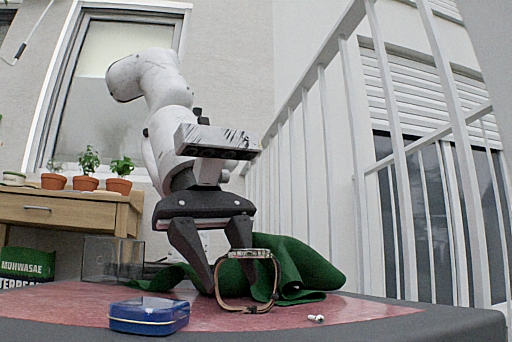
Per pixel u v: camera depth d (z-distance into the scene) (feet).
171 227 0.965
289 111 2.915
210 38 5.990
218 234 4.926
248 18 6.377
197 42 5.890
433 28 1.090
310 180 2.356
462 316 0.624
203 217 1.064
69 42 5.476
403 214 1.232
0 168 4.310
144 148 1.598
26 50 4.983
